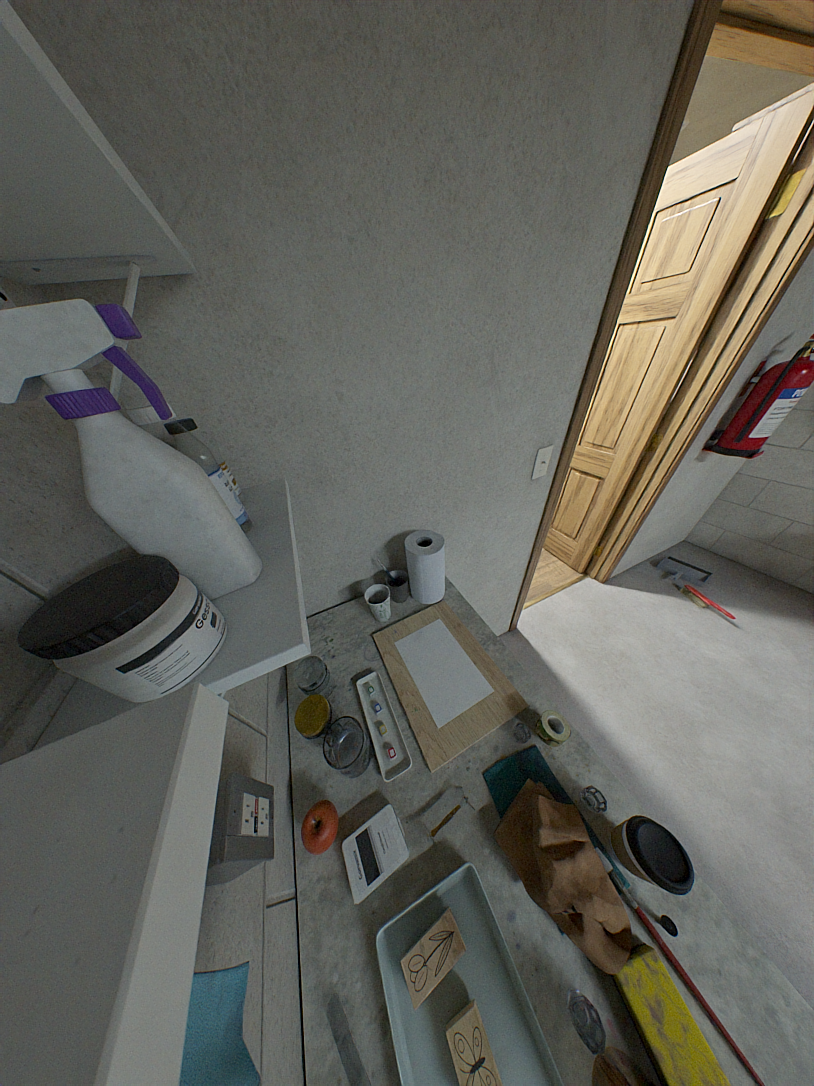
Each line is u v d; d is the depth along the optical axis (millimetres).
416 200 419
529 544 1156
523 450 822
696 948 324
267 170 348
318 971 346
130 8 263
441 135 391
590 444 1561
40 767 64
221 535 241
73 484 278
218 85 302
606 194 521
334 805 472
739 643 1398
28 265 260
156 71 284
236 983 184
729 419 1251
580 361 720
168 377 419
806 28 529
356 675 660
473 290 521
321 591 813
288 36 303
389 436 621
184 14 274
